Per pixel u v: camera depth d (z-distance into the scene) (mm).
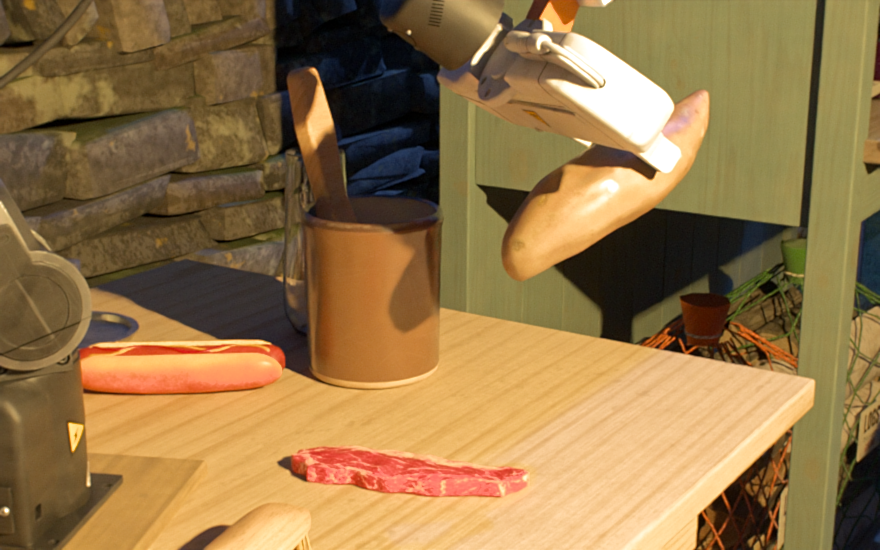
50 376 699
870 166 1467
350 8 2408
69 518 718
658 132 749
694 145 861
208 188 2158
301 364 1000
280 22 2290
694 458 833
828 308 1456
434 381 965
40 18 1834
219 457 833
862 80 1385
